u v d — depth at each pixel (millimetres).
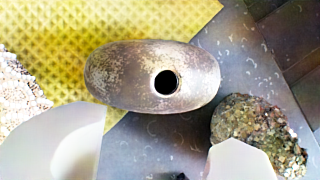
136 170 360
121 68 278
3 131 291
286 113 384
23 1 323
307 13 376
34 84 314
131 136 356
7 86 297
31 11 326
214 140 350
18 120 298
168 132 362
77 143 158
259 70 373
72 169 160
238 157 165
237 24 363
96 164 191
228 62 366
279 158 287
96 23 337
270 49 374
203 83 290
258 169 159
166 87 342
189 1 351
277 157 289
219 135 330
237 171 151
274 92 379
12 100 298
